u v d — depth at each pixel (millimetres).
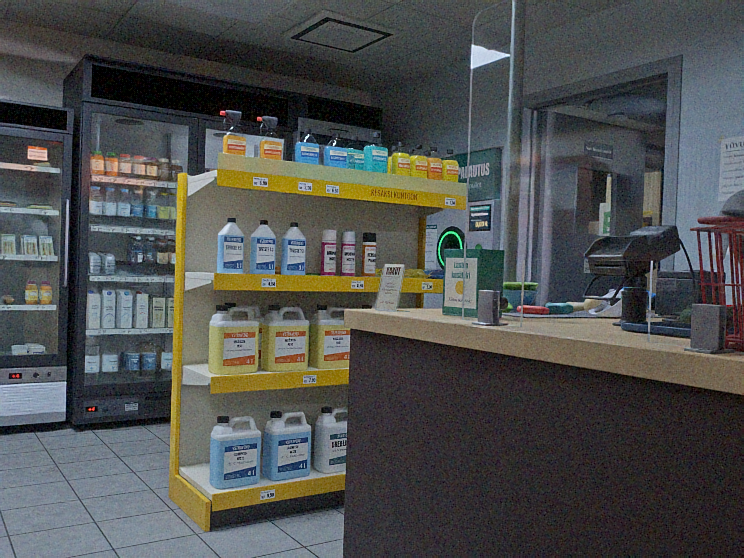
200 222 3061
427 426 1451
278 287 2849
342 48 4710
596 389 1096
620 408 1058
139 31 4595
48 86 4609
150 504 2954
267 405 3264
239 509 2766
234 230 2803
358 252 3509
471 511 1333
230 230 2793
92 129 4709
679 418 977
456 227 4895
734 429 911
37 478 3251
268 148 2894
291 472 2903
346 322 1695
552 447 1168
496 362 1284
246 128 4644
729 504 915
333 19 4178
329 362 3044
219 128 4543
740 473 903
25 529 2636
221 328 2767
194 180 2913
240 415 3192
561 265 4622
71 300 4256
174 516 2824
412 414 1495
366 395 1647
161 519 2786
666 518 990
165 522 2755
